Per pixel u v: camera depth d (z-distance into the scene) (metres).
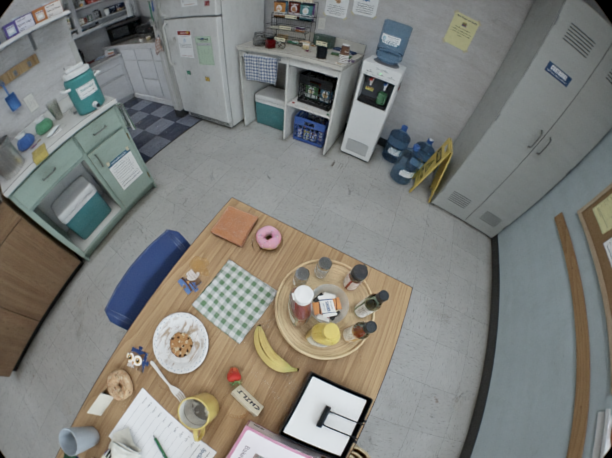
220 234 0.725
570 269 0.800
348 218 1.767
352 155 2.198
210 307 0.610
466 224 1.902
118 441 0.350
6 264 0.635
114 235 1.458
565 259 0.863
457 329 1.357
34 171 0.693
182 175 1.842
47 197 1.033
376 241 1.682
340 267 0.694
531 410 0.645
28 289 0.807
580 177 0.855
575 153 0.853
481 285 1.564
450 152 1.498
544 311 0.908
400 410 1.065
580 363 0.507
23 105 0.618
